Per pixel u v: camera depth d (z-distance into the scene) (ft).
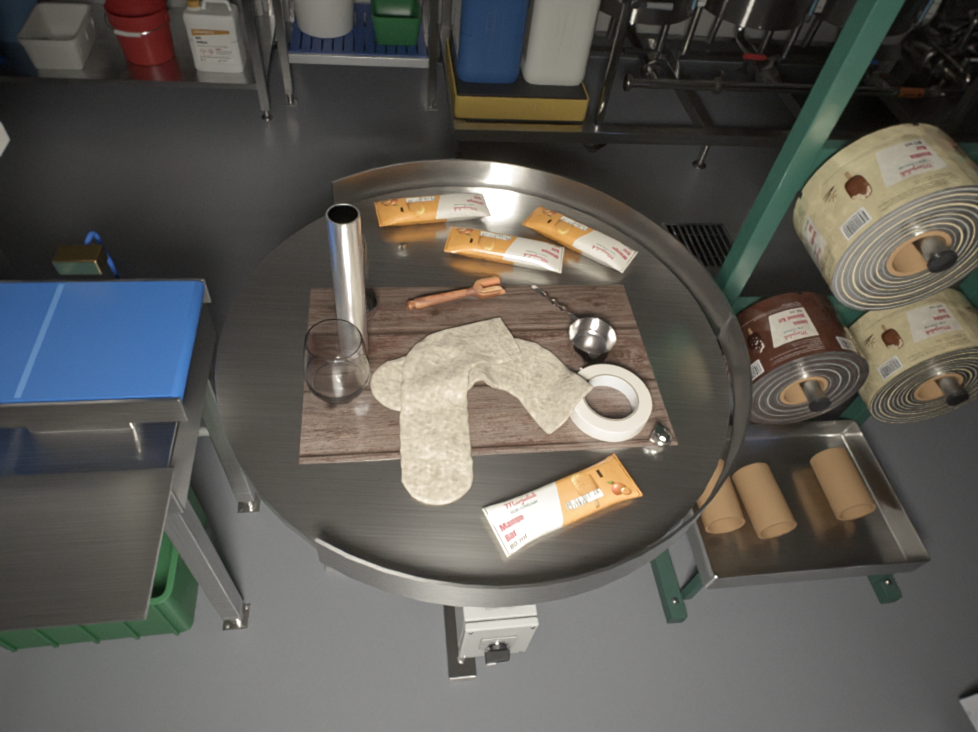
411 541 2.634
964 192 2.967
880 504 5.360
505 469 2.881
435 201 3.853
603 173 8.825
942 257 3.079
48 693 4.439
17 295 3.081
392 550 2.603
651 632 5.088
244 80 8.454
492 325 3.363
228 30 8.117
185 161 8.116
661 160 9.154
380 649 4.819
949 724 4.881
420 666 4.773
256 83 8.422
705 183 8.913
